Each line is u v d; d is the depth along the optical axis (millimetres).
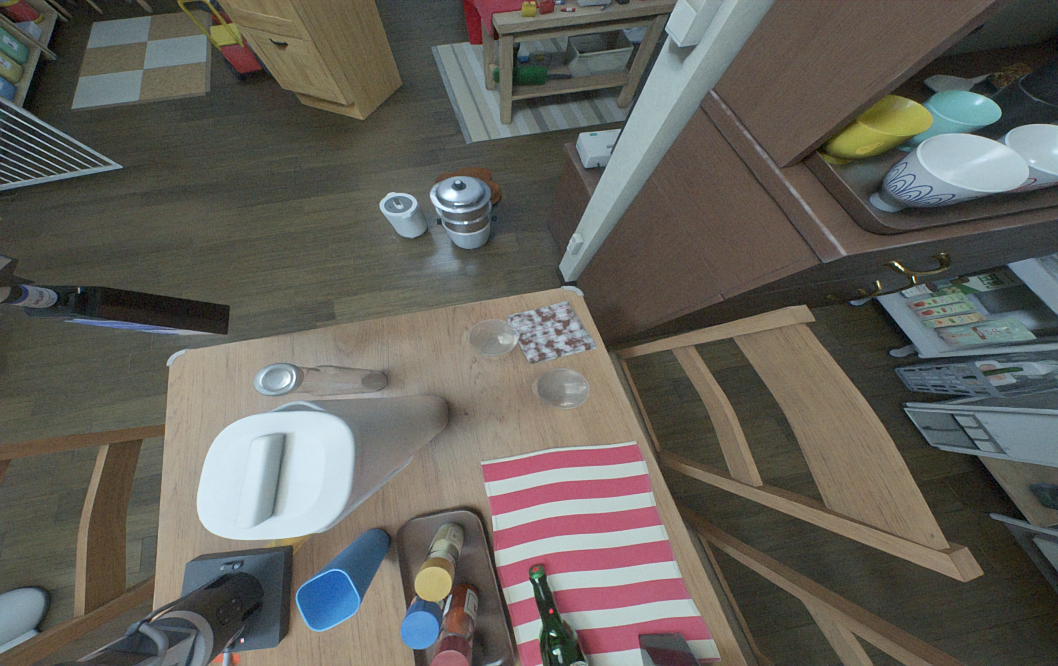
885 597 885
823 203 343
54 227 1379
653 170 577
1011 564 908
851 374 1106
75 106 1644
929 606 877
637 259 717
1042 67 309
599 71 1456
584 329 448
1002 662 834
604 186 687
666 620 333
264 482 130
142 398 1111
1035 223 334
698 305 567
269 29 1211
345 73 1375
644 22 1212
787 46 319
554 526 365
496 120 1568
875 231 323
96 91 1684
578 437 401
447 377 430
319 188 1437
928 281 866
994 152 288
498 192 1388
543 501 374
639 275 729
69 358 1167
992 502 964
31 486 1016
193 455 399
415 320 460
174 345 1179
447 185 992
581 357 437
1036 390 889
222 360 443
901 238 326
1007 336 891
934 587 892
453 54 1757
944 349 1008
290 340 452
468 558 353
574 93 1630
